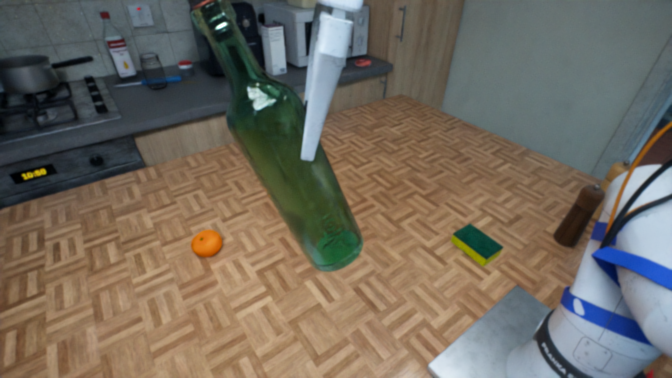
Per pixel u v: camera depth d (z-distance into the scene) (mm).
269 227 872
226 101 1304
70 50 1406
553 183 1057
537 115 1825
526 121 1885
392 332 641
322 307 683
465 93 2136
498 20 1814
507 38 1809
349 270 762
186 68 1518
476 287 729
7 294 696
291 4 1643
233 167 1102
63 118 1143
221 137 1405
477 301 700
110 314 662
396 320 662
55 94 1310
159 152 1278
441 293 715
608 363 406
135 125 1144
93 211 913
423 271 763
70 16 1354
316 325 650
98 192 981
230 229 864
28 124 1095
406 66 1883
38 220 880
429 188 1024
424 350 614
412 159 1162
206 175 1062
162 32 1574
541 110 1799
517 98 1880
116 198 960
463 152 1207
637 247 329
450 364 576
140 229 859
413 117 1446
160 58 1622
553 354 462
